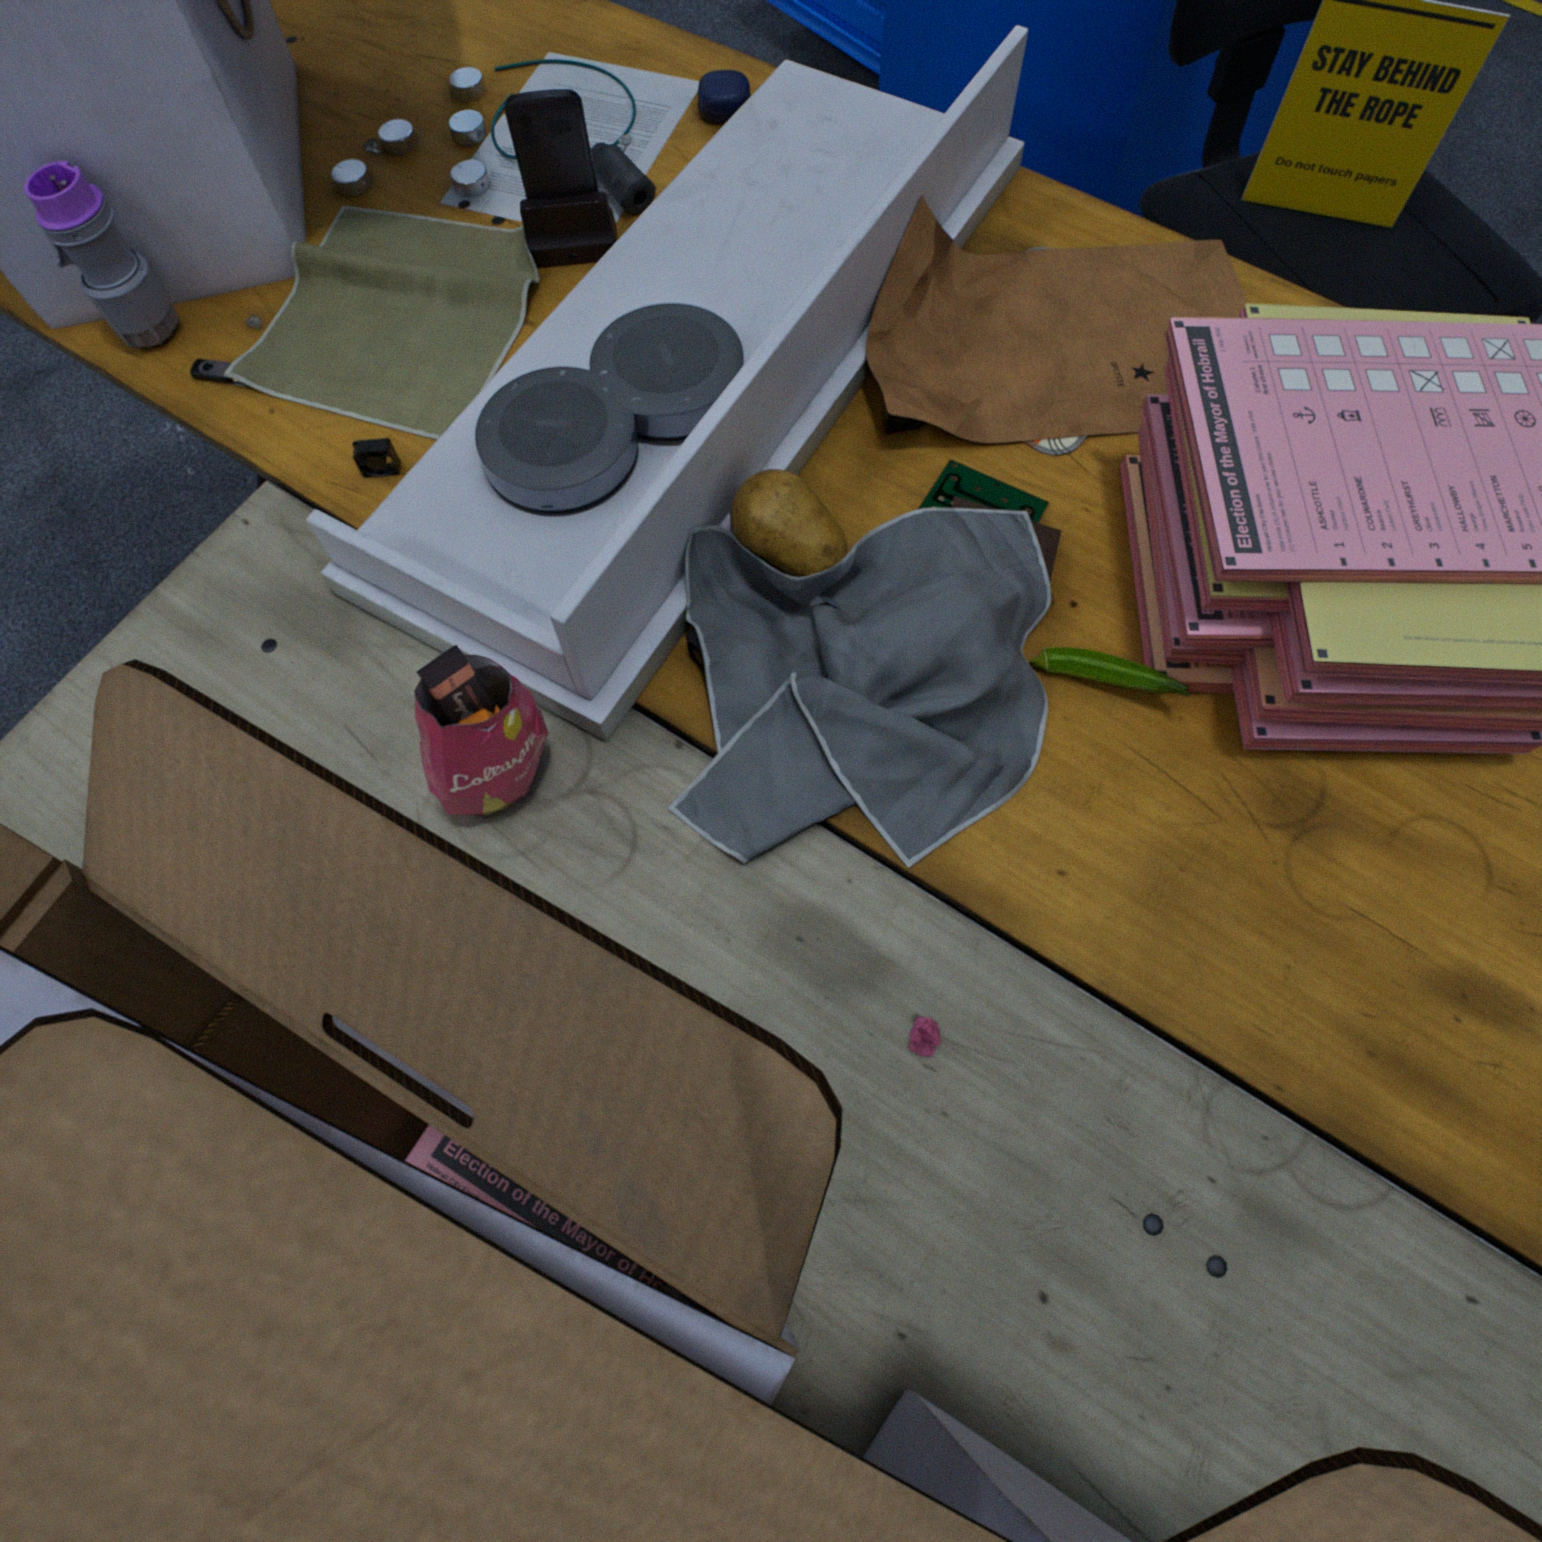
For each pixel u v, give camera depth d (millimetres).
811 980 722
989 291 964
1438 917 728
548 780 785
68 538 1830
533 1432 153
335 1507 137
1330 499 675
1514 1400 609
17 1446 115
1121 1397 618
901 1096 690
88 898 328
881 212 821
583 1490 158
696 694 810
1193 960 721
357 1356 137
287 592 856
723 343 861
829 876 751
